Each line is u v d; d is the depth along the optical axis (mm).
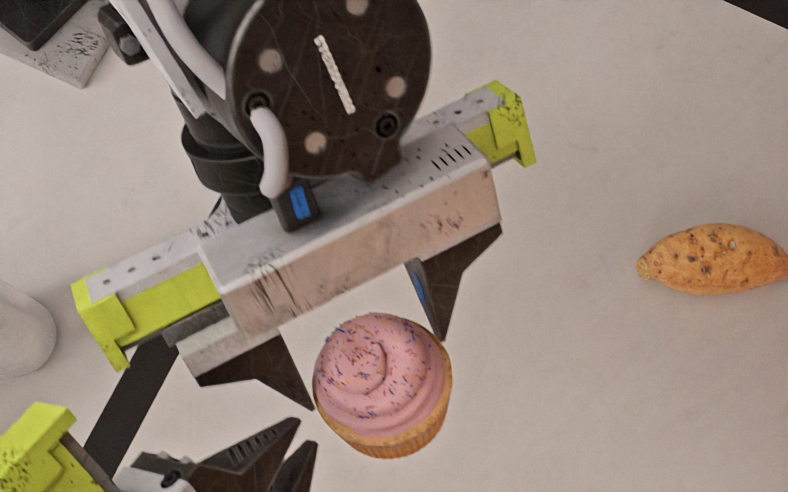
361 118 282
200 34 273
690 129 790
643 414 733
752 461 729
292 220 294
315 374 434
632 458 725
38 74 771
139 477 368
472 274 752
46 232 741
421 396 420
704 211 774
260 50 258
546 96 790
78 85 760
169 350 725
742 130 792
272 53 261
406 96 286
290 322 735
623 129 787
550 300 750
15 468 315
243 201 359
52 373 717
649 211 771
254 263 291
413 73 284
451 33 798
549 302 750
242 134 266
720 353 748
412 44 280
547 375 736
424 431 424
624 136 785
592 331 746
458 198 305
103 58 777
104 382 717
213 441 712
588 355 742
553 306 749
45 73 769
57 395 713
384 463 715
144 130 765
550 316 747
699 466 726
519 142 402
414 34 279
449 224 309
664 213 772
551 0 810
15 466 315
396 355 420
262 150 271
